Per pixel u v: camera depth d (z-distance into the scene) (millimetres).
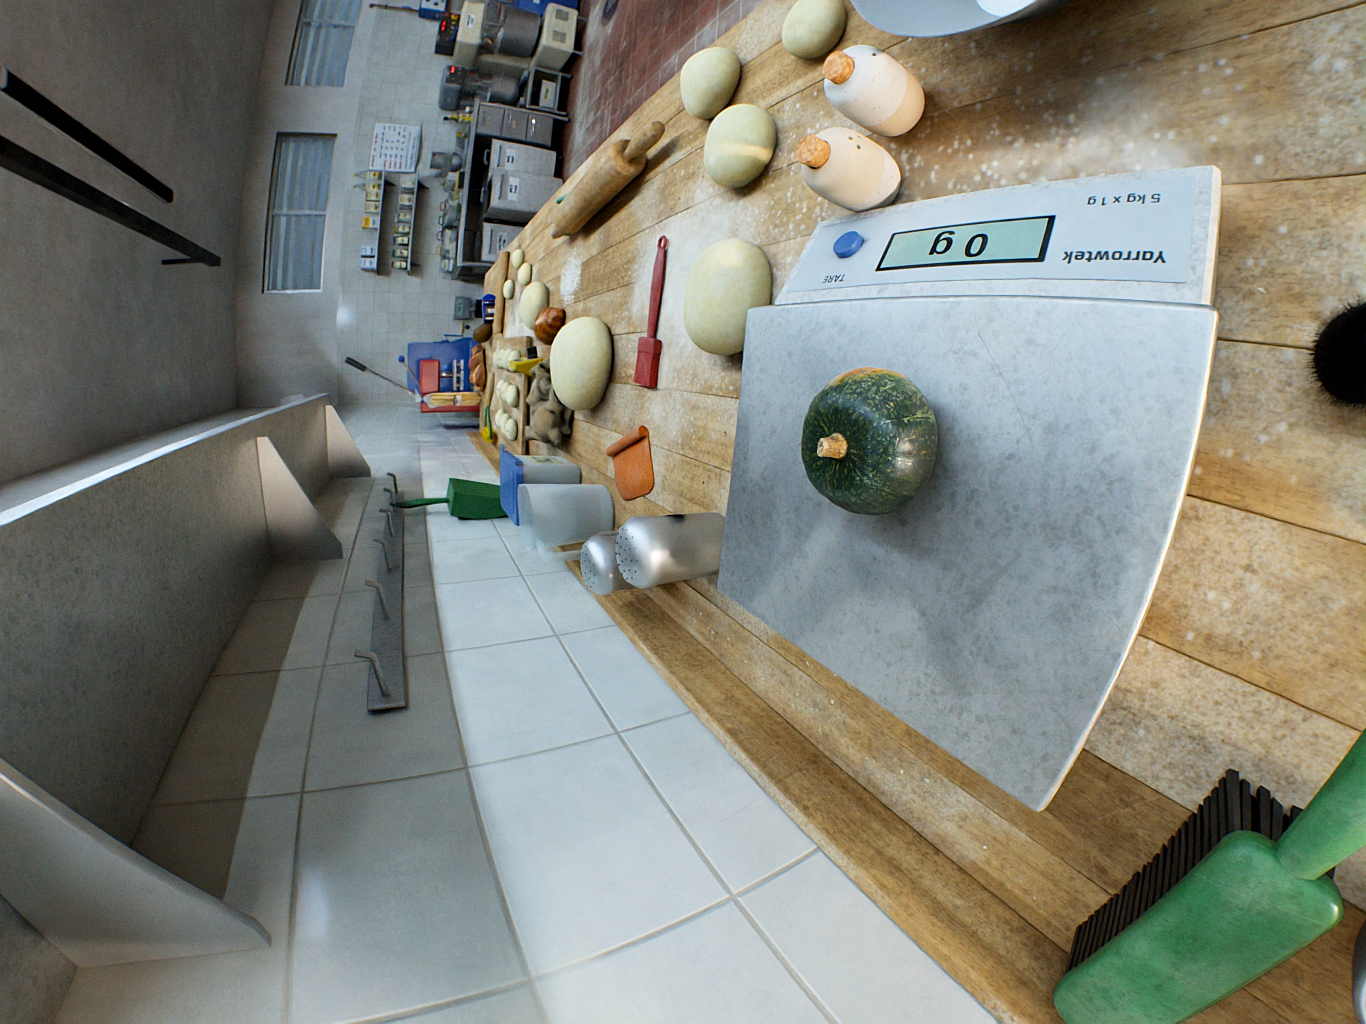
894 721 328
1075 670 150
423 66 3274
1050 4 137
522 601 691
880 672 245
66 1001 101
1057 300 147
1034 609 168
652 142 535
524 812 335
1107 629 139
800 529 299
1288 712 108
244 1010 139
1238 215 113
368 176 3313
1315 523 103
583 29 3236
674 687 500
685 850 313
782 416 306
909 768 313
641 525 469
